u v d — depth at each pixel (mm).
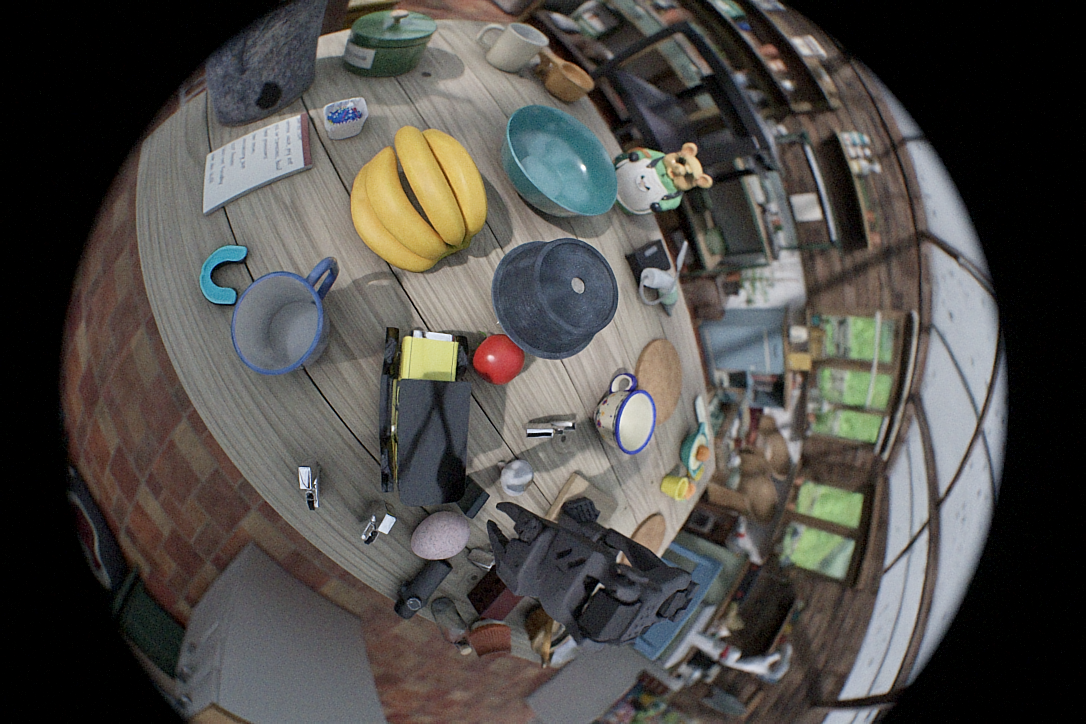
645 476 600
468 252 321
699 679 1257
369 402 282
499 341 297
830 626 873
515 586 194
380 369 285
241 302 132
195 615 332
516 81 296
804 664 787
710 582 667
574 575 168
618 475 540
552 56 264
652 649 569
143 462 337
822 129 527
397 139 189
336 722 302
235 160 116
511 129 275
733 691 999
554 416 428
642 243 507
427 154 193
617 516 561
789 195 1129
